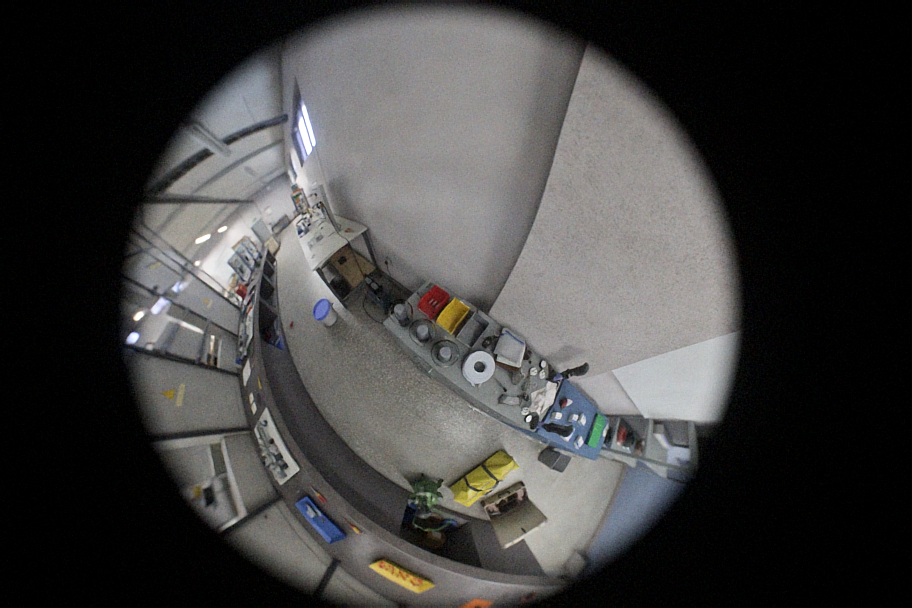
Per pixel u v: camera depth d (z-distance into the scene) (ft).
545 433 1.551
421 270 4.365
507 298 2.276
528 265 1.580
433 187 1.968
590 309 1.065
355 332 5.602
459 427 3.877
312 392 4.165
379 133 1.134
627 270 0.383
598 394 1.546
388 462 3.000
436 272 3.930
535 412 1.897
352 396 4.357
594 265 0.767
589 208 0.466
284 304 6.389
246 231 7.545
